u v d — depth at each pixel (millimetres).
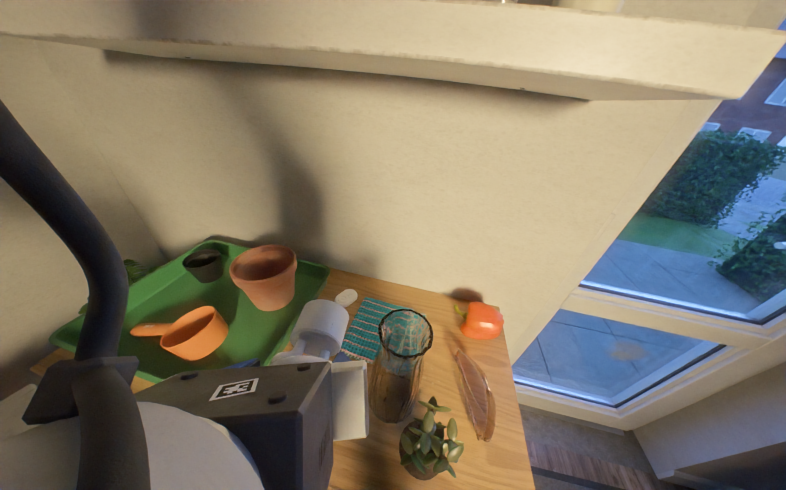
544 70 166
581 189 381
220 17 193
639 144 328
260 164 501
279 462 61
